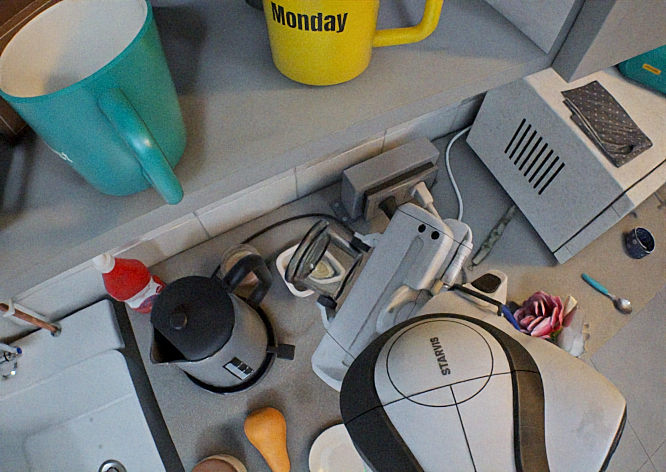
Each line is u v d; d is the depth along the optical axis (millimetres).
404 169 736
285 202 837
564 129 615
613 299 735
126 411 925
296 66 240
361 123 242
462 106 866
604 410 201
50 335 716
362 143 794
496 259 778
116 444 881
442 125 895
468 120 938
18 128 229
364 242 440
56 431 880
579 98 626
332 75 244
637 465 1284
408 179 738
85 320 737
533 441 137
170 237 728
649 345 1536
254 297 666
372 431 157
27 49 162
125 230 211
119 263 568
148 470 857
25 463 813
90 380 767
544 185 717
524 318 647
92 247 207
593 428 196
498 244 794
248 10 297
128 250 691
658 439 1328
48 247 198
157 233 696
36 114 140
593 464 187
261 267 583
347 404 178
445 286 745
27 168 223
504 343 172
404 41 240
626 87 660
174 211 221
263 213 829
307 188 834
